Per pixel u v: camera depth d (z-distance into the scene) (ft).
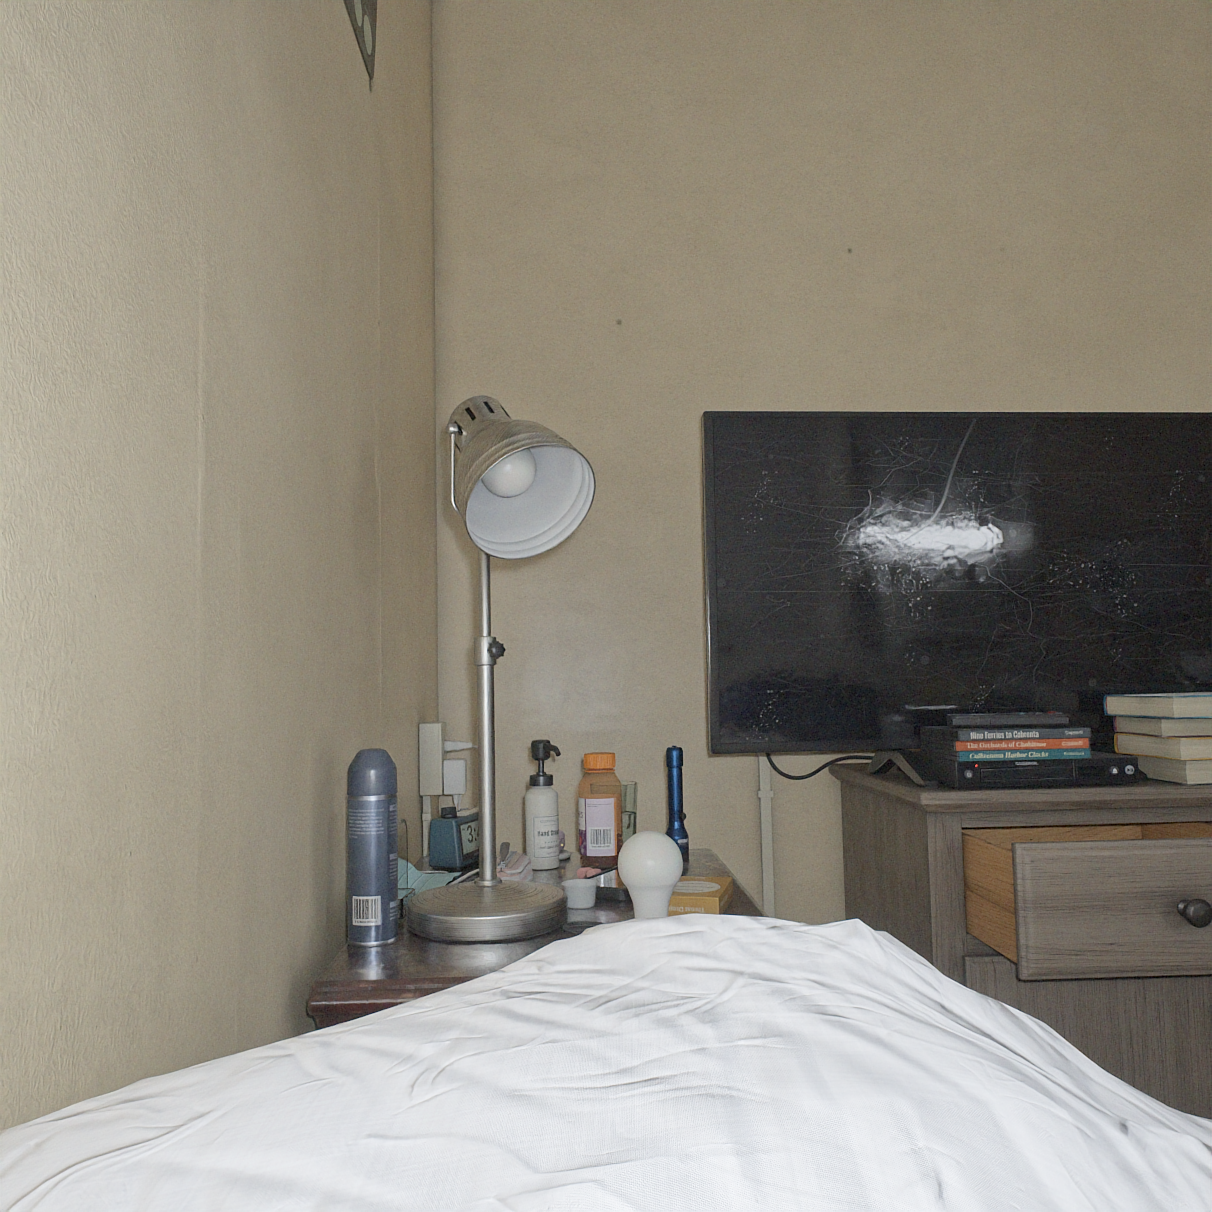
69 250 1.662
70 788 1.633
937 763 4.754
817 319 6.359
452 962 2.978
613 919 3.471
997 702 5.047
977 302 6.403
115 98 1.843
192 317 2.202
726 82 6.450
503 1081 0.721
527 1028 0.821
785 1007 0.812
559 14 6.443
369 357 4.176
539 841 4.413
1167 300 6.447
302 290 3.127
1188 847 3.973
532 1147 0.627
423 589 5.586
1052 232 6.453
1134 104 6.535
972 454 5.086
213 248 2.340
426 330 5.902
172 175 2.105
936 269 6.410
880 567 5.021
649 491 6.241
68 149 1.664
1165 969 3.936
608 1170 0.562
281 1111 0.733
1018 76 6.521
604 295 6.321
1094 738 5.080
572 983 0.951
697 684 6.165
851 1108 0.623
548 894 3.426
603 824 4.403
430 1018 0.909
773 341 6.338
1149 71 6.555
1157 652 5.131
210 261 2.318
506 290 6.301
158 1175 0.676
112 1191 0.666
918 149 6.462
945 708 5.022
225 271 2.420
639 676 6.157
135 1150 0.719
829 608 4.990
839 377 6.336
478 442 3.250
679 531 6.229
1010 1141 0.639
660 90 6.431
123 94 1.877
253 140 2.658
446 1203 0.584
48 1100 1.550
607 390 6.278
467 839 4.524
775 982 0.868
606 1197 0.538
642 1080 0.697
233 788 2.412
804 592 4.982
